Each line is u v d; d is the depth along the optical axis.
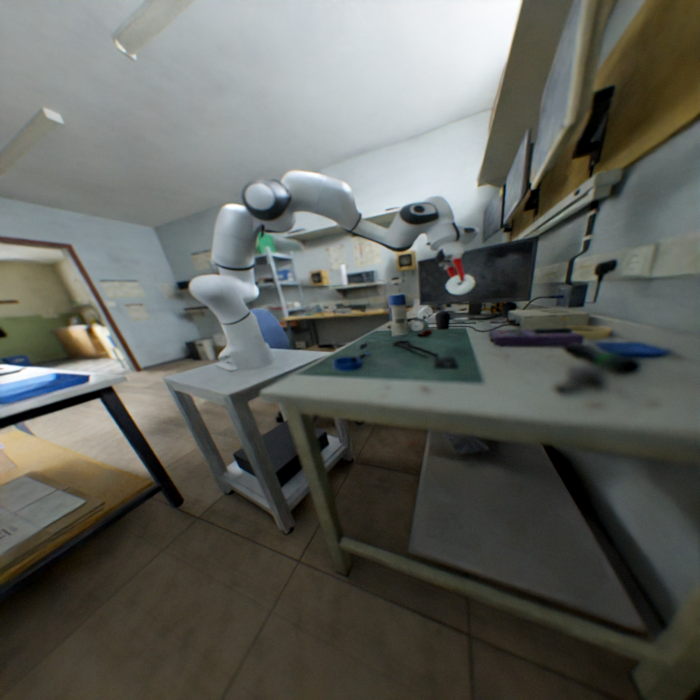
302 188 0.589
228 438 1.391
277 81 1.378
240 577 0.668
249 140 1.843
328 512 0.543
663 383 0.315
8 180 2.052
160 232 3.460
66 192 2.324
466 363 0.467
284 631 0.549
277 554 0.720
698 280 0.411
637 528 0.542
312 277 2.701
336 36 1.171
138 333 3.315
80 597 0.656
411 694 0.446
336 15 1.084
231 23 1.076
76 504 0.778
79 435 1.604
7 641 0.578
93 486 0.883
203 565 0.708
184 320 3.884
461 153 1.914
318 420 1.500
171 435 1.488
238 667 0.501
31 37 1.057
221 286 0.627
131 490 0.844
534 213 1.168
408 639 0.517
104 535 0.838
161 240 3.519
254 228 0.650
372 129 1.852
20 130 1.541
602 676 0.446
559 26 0.661
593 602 0.436
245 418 0.611
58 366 4.378
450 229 0.639
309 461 0.485
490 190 1.943
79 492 0.840
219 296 0.634
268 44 1.178
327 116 1.677
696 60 0.398
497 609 0.551
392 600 0.586
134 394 2.356
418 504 0.670
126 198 2.551
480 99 1.655
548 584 0.468
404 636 0.523
